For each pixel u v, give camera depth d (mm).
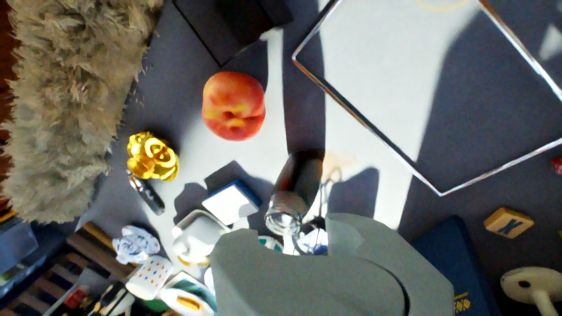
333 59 308
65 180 554
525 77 267
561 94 240
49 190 562
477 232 393
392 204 407
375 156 367
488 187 346
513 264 409
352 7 274
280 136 392
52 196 588
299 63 317
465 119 306
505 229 358
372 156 368
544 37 245
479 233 393
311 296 78
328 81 325
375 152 363
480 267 315
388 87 309
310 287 83
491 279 440
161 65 379
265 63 334
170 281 817
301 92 343
